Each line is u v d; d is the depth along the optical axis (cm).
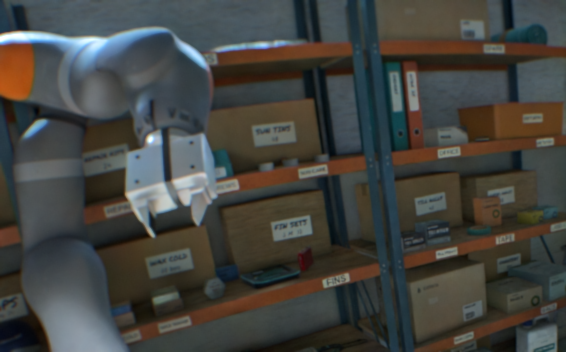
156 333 150.2
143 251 167.2
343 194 223.2
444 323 217.7
